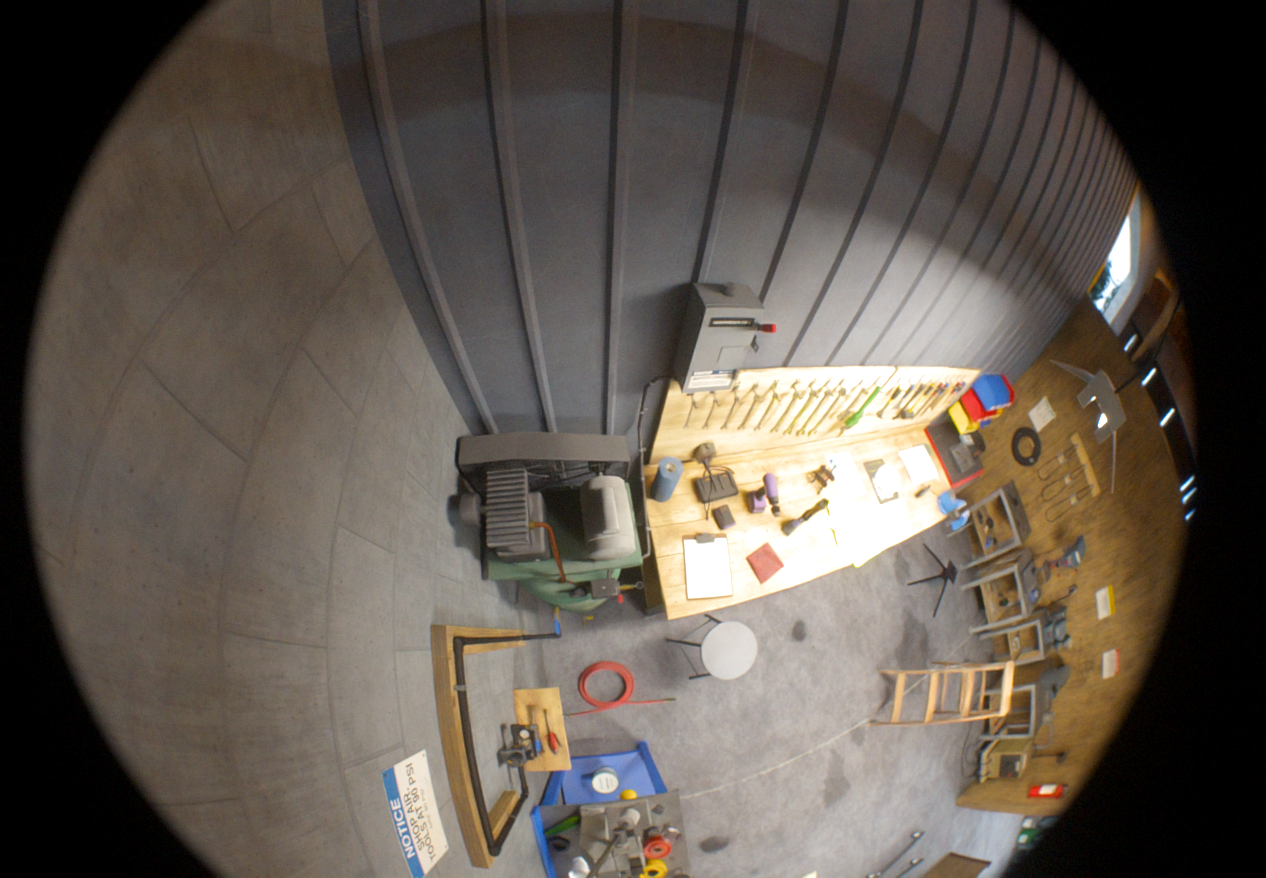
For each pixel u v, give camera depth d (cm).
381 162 42.7
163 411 12.2
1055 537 108.6
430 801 35.1
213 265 16.5
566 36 30.4
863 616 204.7
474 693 79.0
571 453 111.6
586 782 137.4
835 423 158.4
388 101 32.3
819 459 181.2
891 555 231.0
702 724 171.5
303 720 20.6
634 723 173.5
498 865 38.7
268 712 15.9
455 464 105.7
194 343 16.0
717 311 77.1
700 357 90.7
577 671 193.1
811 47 28.1
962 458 182.5
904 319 99.2
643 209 64.6
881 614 203.4
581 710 178.0
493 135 45.0
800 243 73.3
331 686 29.1
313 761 17.8
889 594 211.9
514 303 81.5
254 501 25.5
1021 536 141.1
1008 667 70.8
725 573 146.9
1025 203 37.1
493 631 100.1
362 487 52.0
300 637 27.2
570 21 27.7
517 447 106.8
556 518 123.9
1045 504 127.5
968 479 174.6
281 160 21.8
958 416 166.8
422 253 62.2
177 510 13.2
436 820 32.5
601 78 38.7
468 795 43.8
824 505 129.1
